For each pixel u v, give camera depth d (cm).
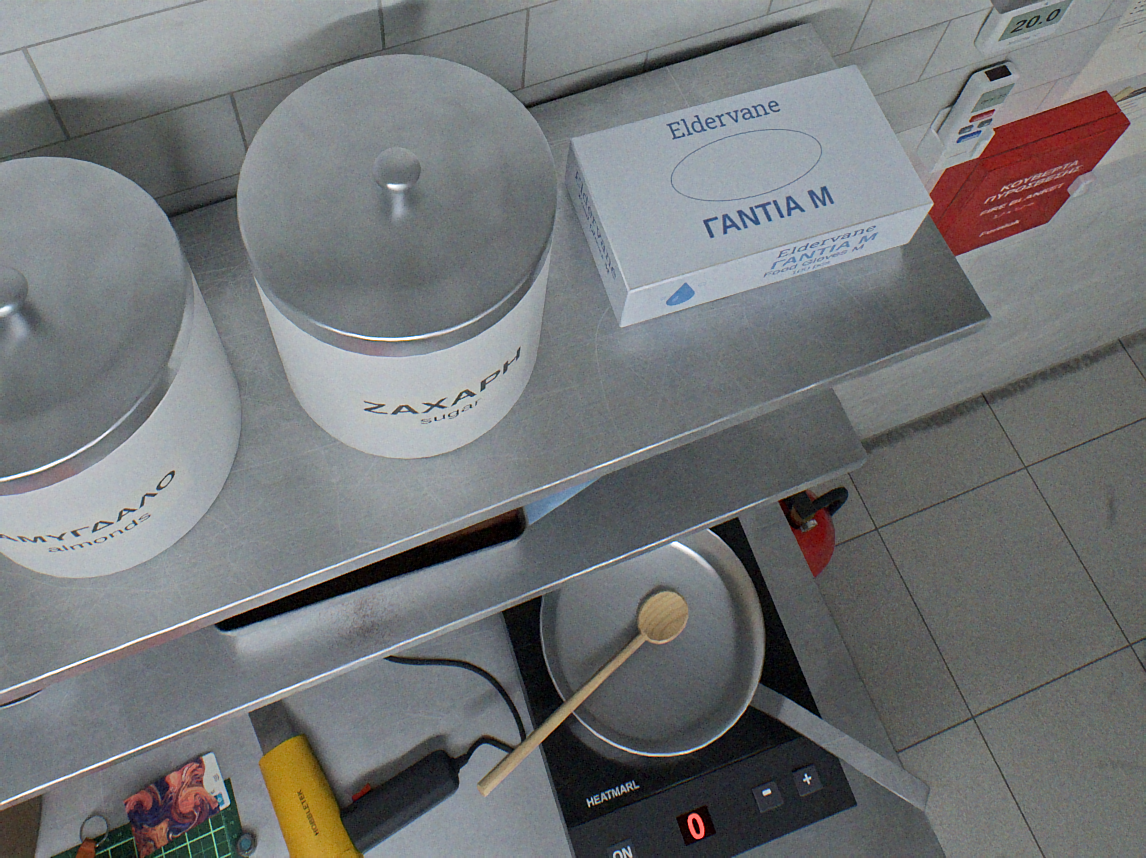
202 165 85.1
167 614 73.0
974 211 140.1
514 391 78.2
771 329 84.1
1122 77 136.3
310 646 101.0
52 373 60.7
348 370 66.7
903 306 85.3
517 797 134.4
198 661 100.1
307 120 69.4
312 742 136.8
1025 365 247.5
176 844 130.9
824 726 128.1
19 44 69.0
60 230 65.1
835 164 84.8
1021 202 143.9
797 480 109.7
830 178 84.1
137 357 61.4
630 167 84.2
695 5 91.8
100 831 131.6
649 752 127.7
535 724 133.8
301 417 79.8
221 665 100.0
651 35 92.9
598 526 107.0
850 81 88.7
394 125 69.3
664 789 130.3
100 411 59.8
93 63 72.5
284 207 66.2
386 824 128.9
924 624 228.2
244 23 74.6
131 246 64.7
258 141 68.6
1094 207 174.2
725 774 130.9
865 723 139.4
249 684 99.3
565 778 130.3
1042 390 254.1
